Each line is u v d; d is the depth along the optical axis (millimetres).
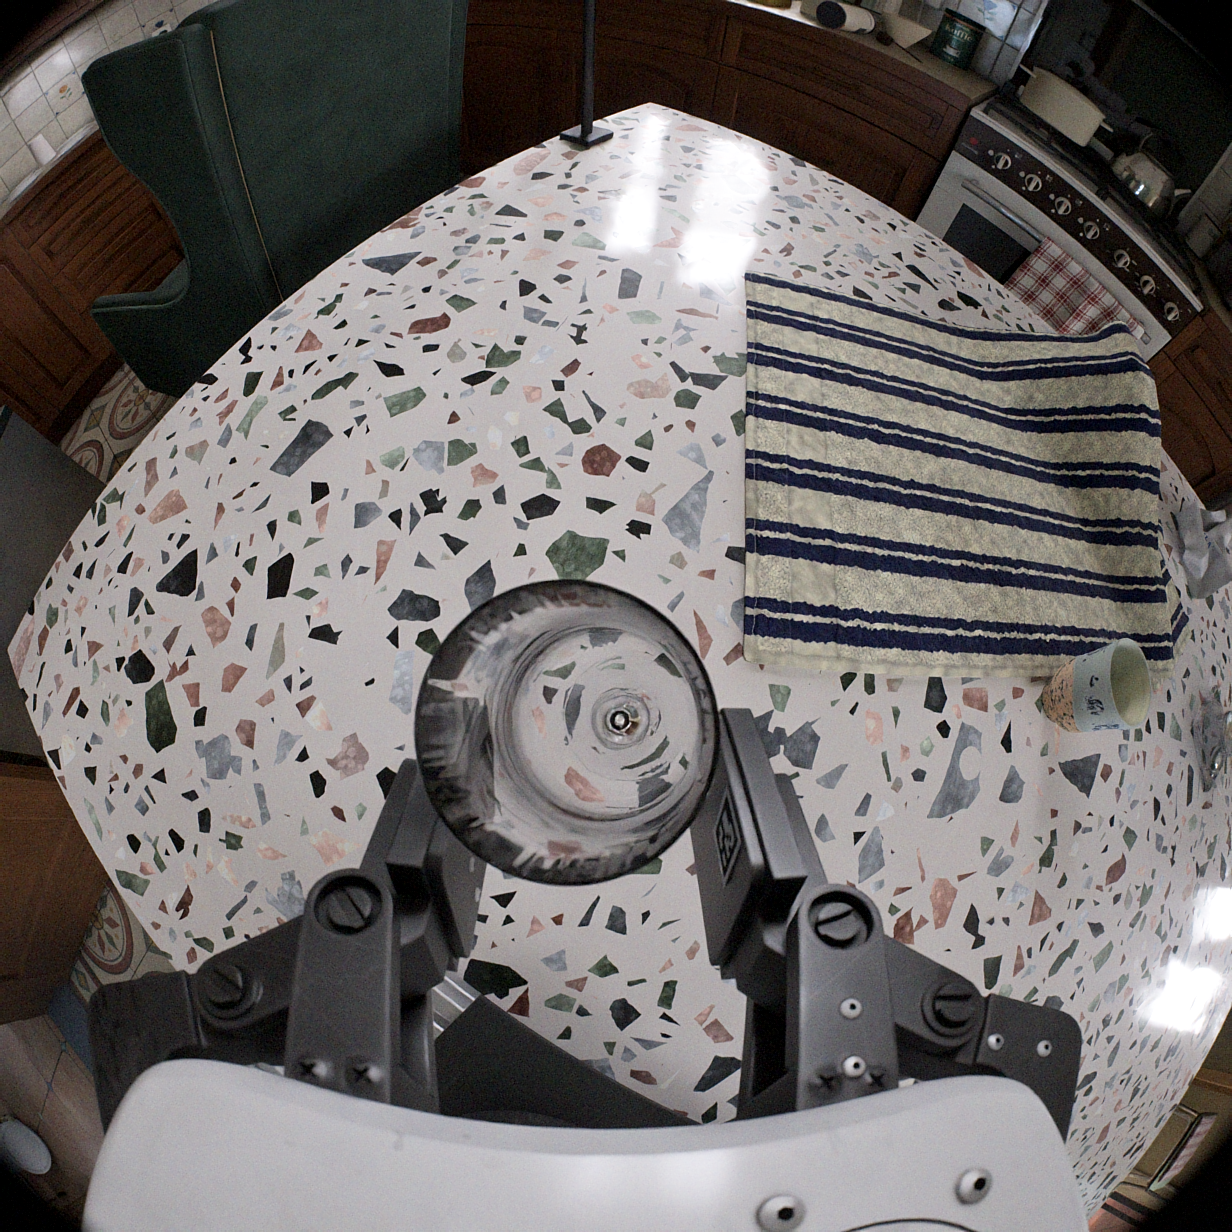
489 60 998
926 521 426
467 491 421
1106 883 333
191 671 370
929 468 443
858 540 417
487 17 834
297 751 358
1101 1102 236
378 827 73
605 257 509
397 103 582
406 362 459
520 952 326
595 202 543
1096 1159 192
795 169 604
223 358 465
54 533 724
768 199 566
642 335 474
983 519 431
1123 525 401
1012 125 534
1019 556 422
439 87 635
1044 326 545
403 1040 56
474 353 463
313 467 425
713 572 408
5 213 465
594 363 462
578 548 410
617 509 420
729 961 73
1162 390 640
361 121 547
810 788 365
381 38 423
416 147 724
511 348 465
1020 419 467
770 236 537
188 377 869
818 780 367
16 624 620
